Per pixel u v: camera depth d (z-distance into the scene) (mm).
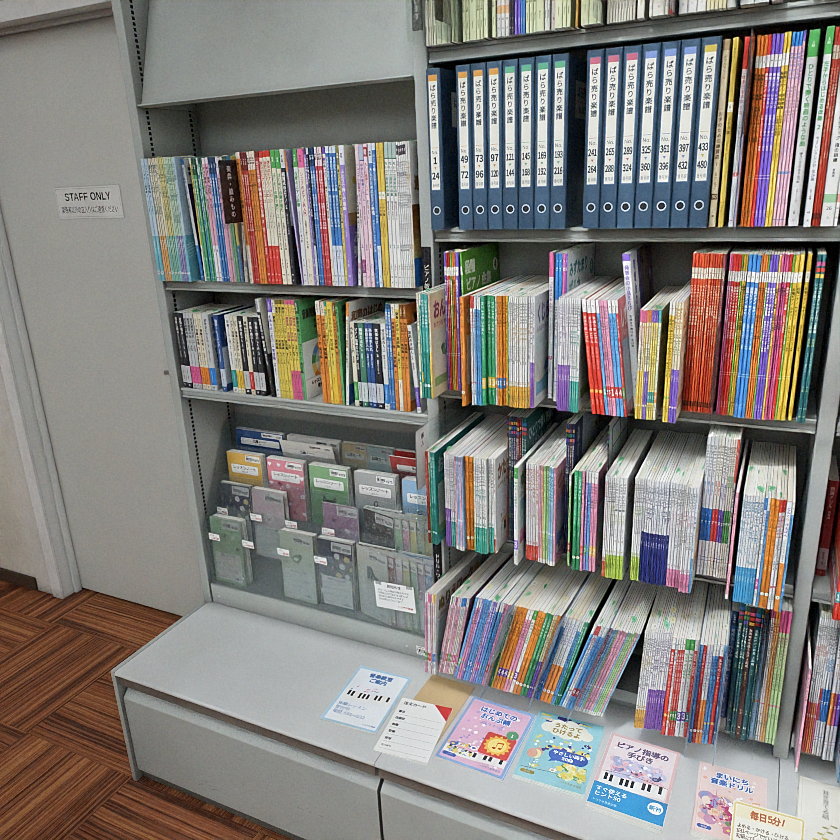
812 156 1210
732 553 1405
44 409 2856
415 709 1777
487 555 2026
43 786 2089
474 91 1419
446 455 1620
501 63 1383
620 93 1308
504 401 1524
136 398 2608
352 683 1877
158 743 1997
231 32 1710
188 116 1984
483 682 1738
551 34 1362
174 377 2050
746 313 1331
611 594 1719
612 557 1513
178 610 2867
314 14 1610
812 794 1465
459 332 1600
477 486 1604
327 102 1828
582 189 1506
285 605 2138
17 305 2713
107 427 2724
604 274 1657
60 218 2500
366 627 2022
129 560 2908
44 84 2354
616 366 1401
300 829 1833
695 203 1307
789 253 1290
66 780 2107
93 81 2263
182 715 1919
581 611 1633
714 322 1367
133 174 2304
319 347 1813
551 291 1489
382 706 1791
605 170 1357
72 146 2381
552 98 1361
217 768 1911
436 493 1660
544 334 1511
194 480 2152
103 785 2083
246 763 1849
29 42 2329
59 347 2707
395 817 1663
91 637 2773
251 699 1844
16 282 2704
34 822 1971
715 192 1304
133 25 1828
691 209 1313
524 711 1762
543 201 1424
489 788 1547
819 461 1375
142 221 2347
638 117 1308
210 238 1847
